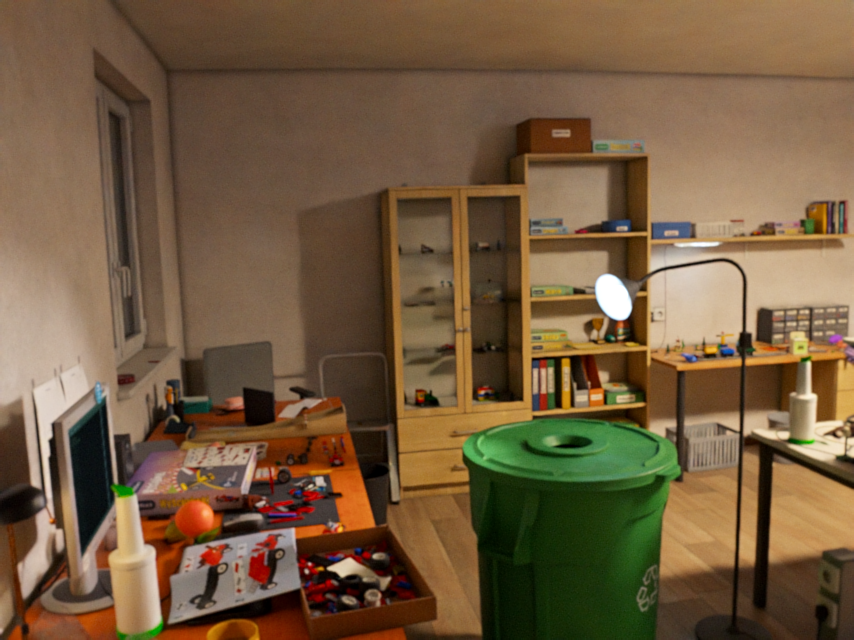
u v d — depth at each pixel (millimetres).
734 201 4869
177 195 4246
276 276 4400
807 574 3170
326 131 4354
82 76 2432
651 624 2276
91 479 1656
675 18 3423
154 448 2641
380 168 4435
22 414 1770
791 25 3558
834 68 4589
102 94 3115
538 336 4457
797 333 4500
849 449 2561
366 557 1837
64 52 2238
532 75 4532
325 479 2472
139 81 3382
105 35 2763
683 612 2913
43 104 2028
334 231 4430
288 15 3210
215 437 3014
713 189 4832
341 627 1491
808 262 5021
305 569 1776
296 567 1677
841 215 4805
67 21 2276
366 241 4470
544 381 4449
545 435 2464
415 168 4471
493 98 4506
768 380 5070
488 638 2370
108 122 3178
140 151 3670
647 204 4429
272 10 3127
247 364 4243
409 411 4205
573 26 3537
